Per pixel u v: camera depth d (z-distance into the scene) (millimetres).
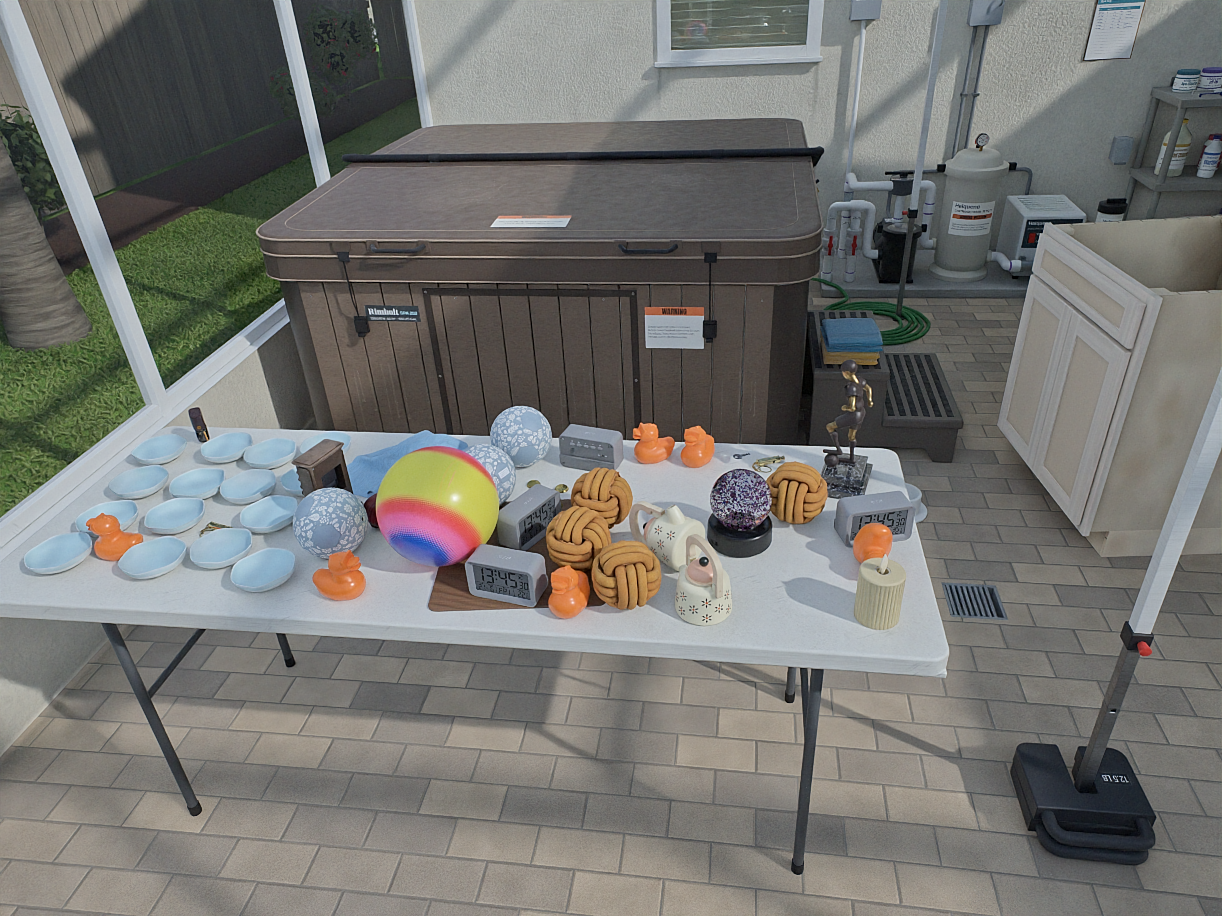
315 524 1633
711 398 3078
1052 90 4696
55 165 2476
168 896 1929
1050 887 1854
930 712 2262
